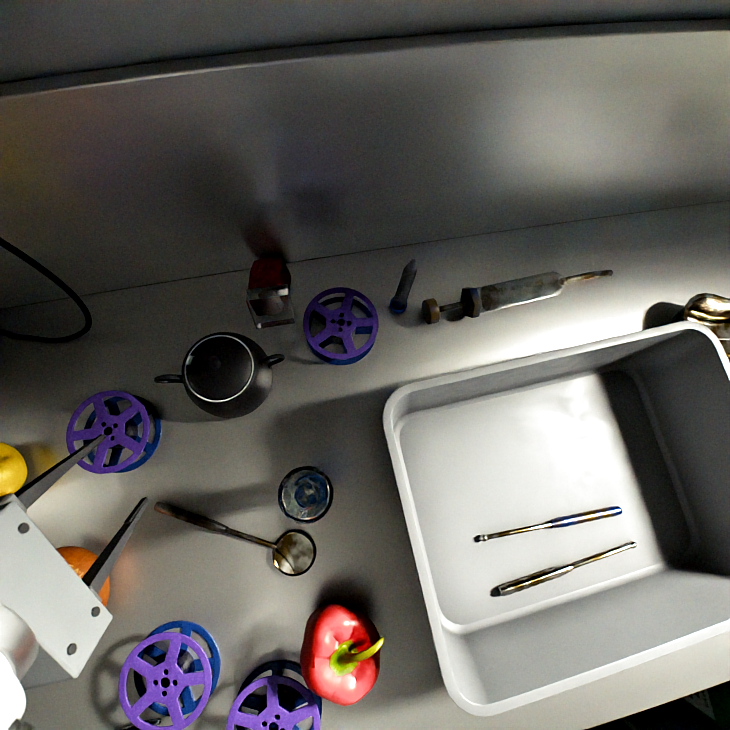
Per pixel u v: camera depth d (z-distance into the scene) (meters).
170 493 0.440
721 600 0.363
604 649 0.341
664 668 0.421
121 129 0.280
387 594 0.427
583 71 0.307
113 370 0.470
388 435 0.359
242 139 0.311
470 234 0.535
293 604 0.420
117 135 0.284
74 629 0.227
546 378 0.474
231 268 0.500
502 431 0.472
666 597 0.390
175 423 0.459
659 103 0.356
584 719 0.406
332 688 0.342
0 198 0.316
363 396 0.478
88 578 0.277
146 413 0.429
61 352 0.472
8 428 0.447
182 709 0.388
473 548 0.439
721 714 0.945
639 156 0.432
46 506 0.429
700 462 0.435
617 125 0.376
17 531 0.215
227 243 0.445
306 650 0.356
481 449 0.466
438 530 0.442
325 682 0.341
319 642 0.350
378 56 0.266
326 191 0.393
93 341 0.477
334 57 0.261
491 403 0.480
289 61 0.258
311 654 0.350
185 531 0.431
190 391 0.404
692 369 0.427
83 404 0.428
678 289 0.537
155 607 0.412
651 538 0.451
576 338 0.511
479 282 0.523
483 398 0.480
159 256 0.443
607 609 0.396
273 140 0.318
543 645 0.367
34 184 0.310
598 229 0.553
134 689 0.392
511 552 0.440
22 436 0.446
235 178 0.351
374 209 0.438
